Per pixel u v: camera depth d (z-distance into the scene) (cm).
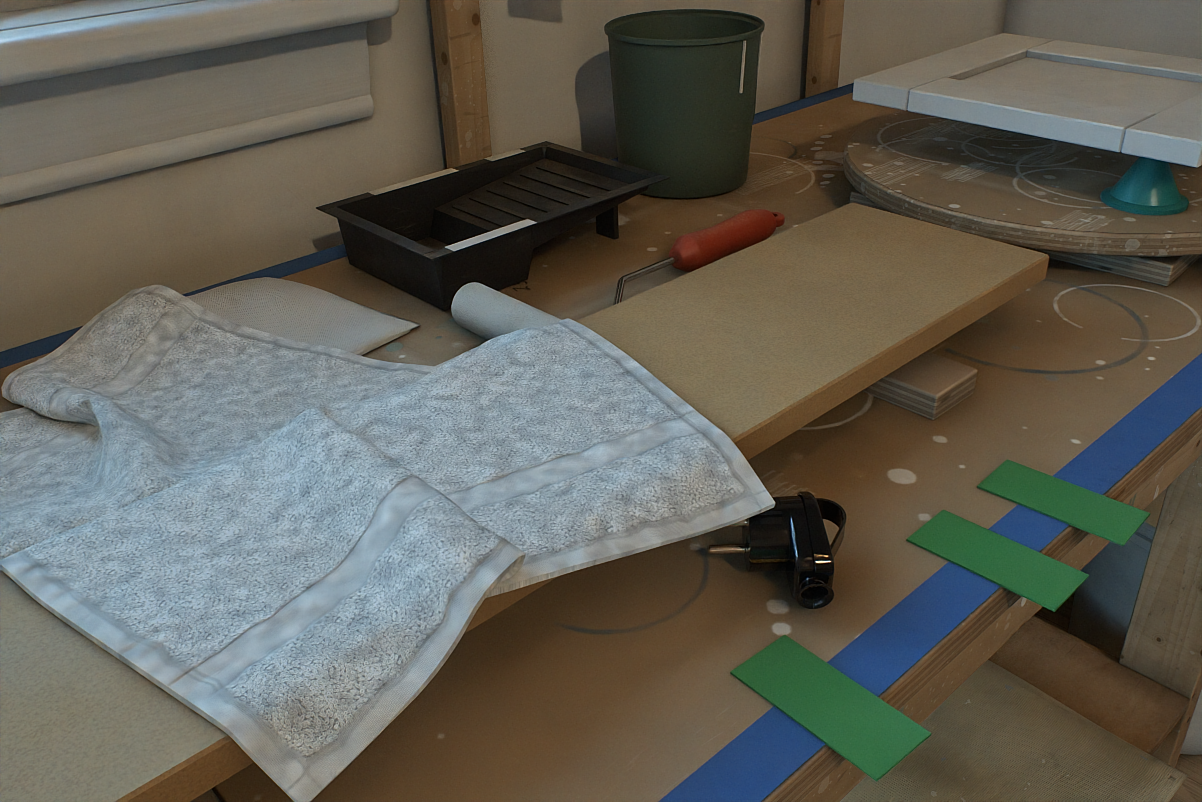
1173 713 126.2
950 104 89.4
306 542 47.5
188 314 76.2
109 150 81.9
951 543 55.1
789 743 44.1
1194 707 131.7
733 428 55.6
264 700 39.2
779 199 101.7
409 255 81.9
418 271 82.0
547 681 47.7
